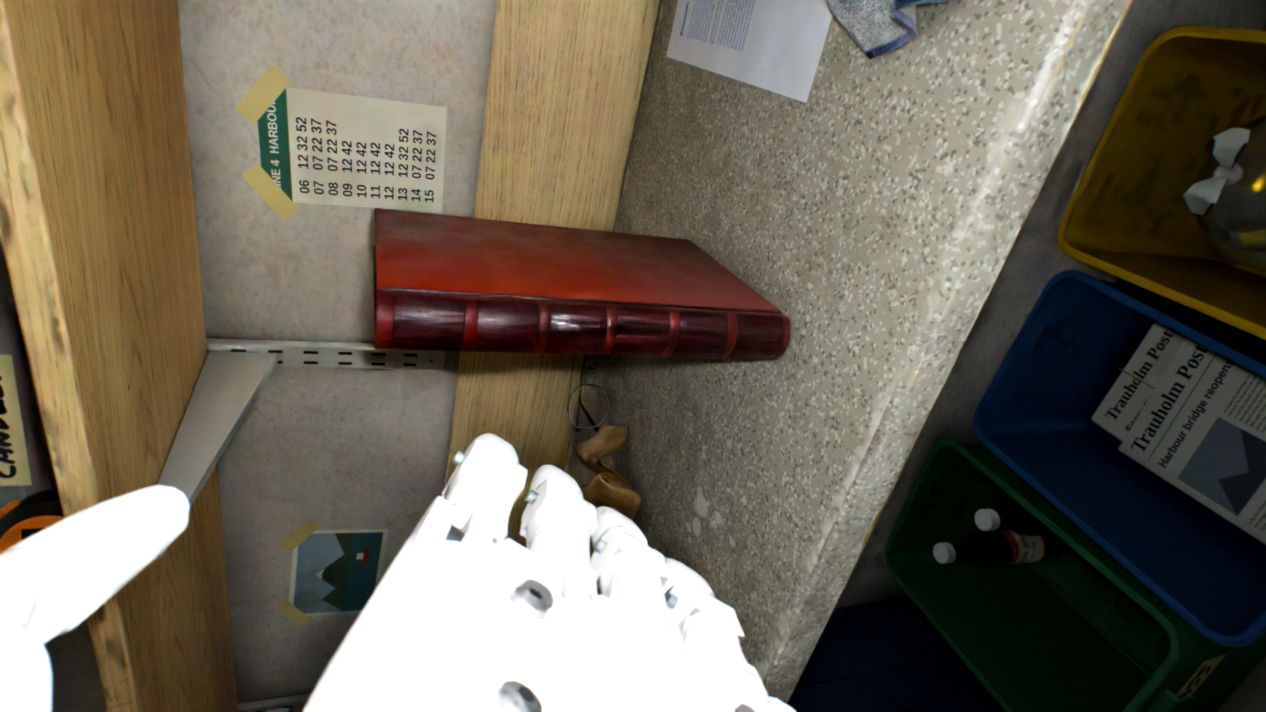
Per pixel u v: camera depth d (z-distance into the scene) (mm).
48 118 309
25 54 287
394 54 587
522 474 156
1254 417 852
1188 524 897
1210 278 860
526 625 89
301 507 788
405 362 723
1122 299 823
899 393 336
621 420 684
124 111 406
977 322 999
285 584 836
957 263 305
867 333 356
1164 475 945
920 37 328
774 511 430
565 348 372
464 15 589
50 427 355
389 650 75
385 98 602
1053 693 985
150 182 460
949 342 328
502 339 355
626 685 91
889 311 342
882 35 345
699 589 162
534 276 397
